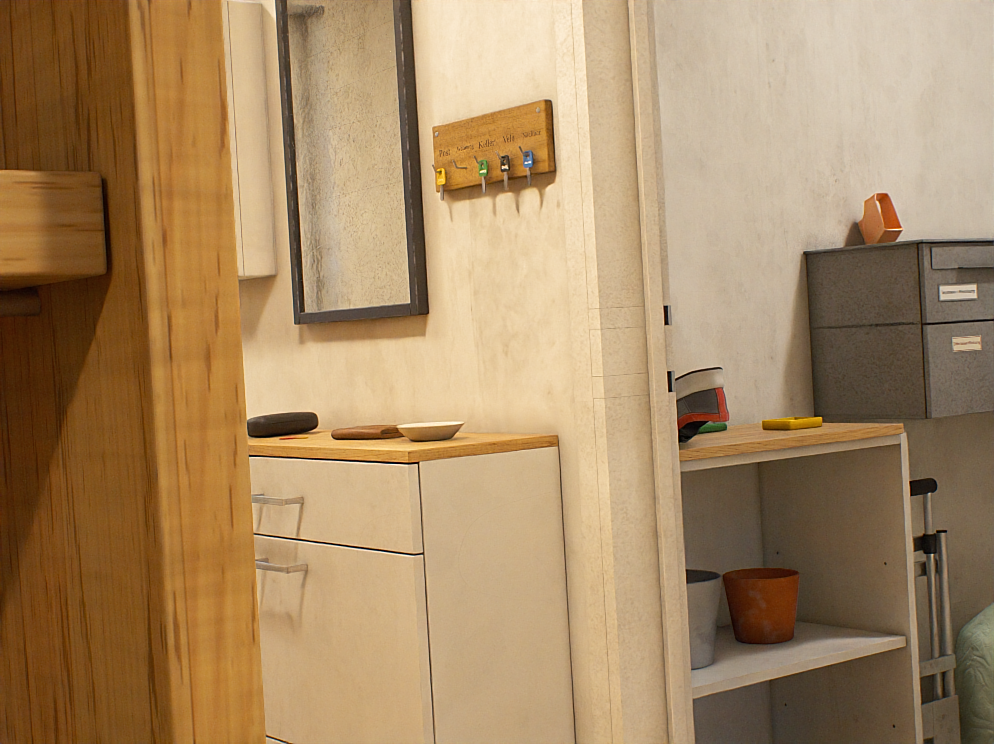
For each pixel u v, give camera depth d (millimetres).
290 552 2604
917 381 3122
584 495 2423
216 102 281
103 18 279
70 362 300
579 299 2405
